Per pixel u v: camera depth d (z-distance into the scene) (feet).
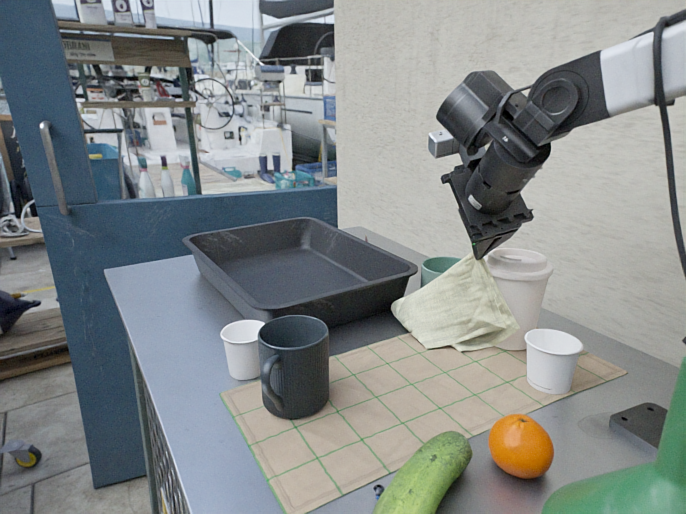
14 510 5.583
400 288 2.734
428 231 3.801
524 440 1.614
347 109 4.517
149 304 2.929
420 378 2.169
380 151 4.175
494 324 2.308
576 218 2.714
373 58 4.043
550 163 2.791
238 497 1.603
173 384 2.174
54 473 6.019
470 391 2.083
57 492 5.762
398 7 3.682
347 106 4.508
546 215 2.868
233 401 2.044
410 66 3.666
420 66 3.573
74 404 7.183
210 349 2.435
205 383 2.172
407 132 3.818
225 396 2.076
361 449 1.775
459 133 1.826
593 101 1.525
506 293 2.262
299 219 3.762
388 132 4.031
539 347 2.182
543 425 1.901
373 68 4.065
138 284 3.211
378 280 2.604
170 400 2.071
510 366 2.257
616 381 2.167
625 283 2.556
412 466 1.511
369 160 4.344
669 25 1.505
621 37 2.392
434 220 3.716
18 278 11.558
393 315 2.735
